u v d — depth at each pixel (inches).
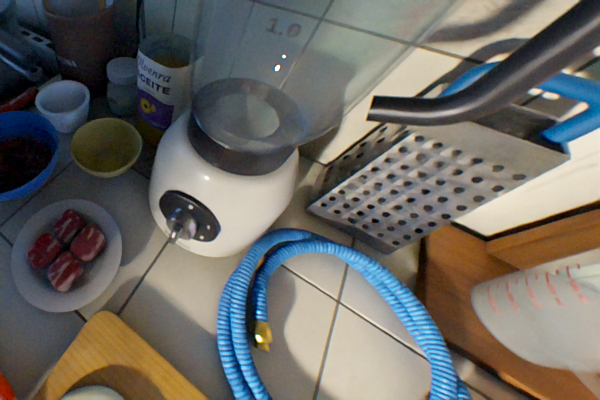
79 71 18.47
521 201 11.63
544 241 10.93
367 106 13.03
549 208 11.20
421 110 6.06
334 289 12.20
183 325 11.36
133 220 14.32
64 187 15.62
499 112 9.29
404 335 11.11
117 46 21.48
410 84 11.47
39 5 24.54
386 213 14.52
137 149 15.59
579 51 4.27
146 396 9.51
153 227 14.08
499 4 8.74
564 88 7.29
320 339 11.03
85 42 16.76
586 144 9.47
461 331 10.73
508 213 12.20
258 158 8.27
